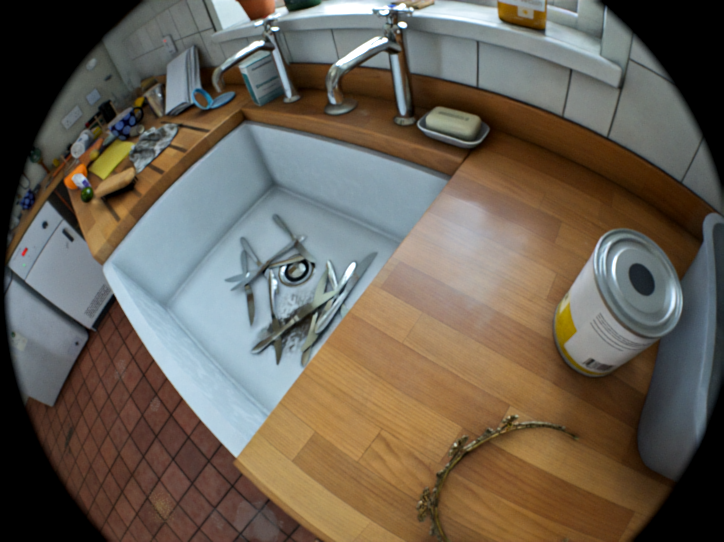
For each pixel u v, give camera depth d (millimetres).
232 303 727
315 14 468
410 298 366
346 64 346
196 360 539
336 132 582
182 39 724
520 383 299
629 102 289
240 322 698
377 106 579
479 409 295
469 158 466
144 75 1087
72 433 1248
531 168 441
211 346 679
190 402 382
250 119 710
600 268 224
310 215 821
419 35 425
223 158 716
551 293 340
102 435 1238
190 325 716
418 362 329
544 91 382
